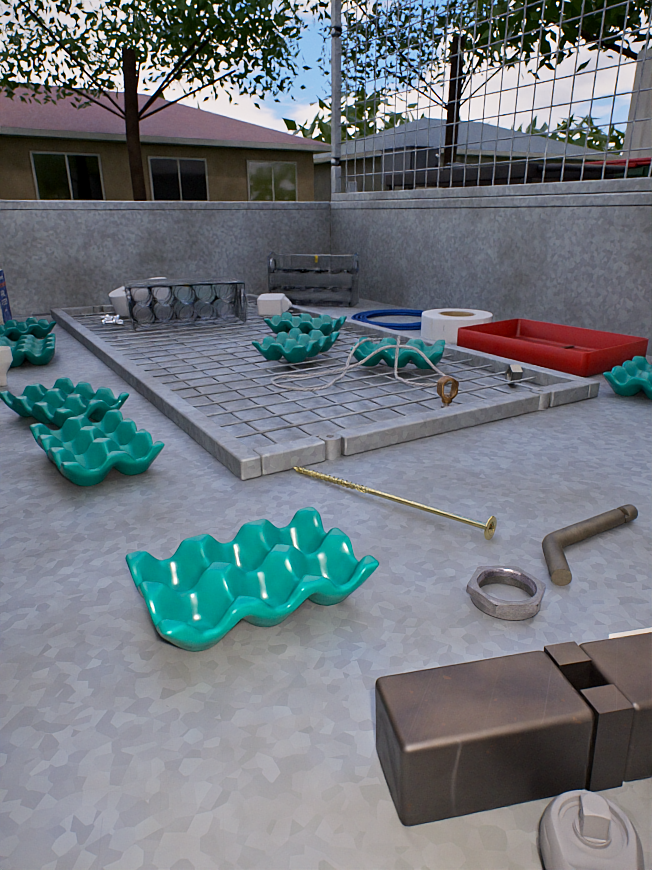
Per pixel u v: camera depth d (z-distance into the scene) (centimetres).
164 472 69.0
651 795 31.0
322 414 88.3
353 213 197.9
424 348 113.6
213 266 193.9
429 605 45.6
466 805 29.3
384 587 47.8
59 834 29.2
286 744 33.9
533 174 186.4
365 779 31.8
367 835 29.0
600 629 42.9
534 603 43.5
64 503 61.9
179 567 47.3
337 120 198.3
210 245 191.5
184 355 124.8
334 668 39.4
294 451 69.0
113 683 38.3
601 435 79.4
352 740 34.1
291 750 33.5
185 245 187.5
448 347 119.1
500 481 66.2
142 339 140.5
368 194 189.9
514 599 46.2
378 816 29.9
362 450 74.1
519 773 29.3
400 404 88.2
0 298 147.2
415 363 106.5
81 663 40.1
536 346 111.9
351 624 43.5
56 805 30.6
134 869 27.6
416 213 172.3
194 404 93.2
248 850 28.4
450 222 161.7
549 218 135.8
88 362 119.4
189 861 27.9
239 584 44.2
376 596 46.7
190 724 35.2
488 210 150.1
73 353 127.0
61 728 35.1
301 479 67.0
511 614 43.6
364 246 196.0
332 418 82.7
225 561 48.9
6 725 35.4
